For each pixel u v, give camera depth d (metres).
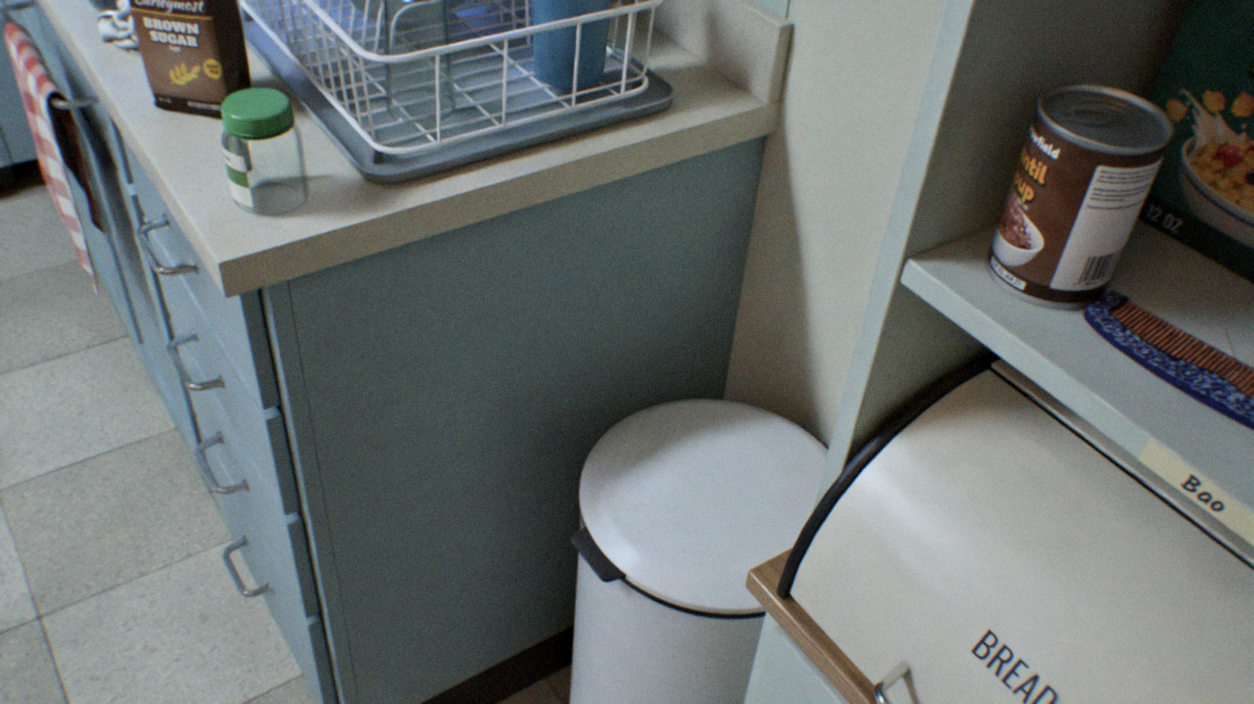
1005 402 0.800
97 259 2.105
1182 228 0.727
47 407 2.053
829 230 1.216
